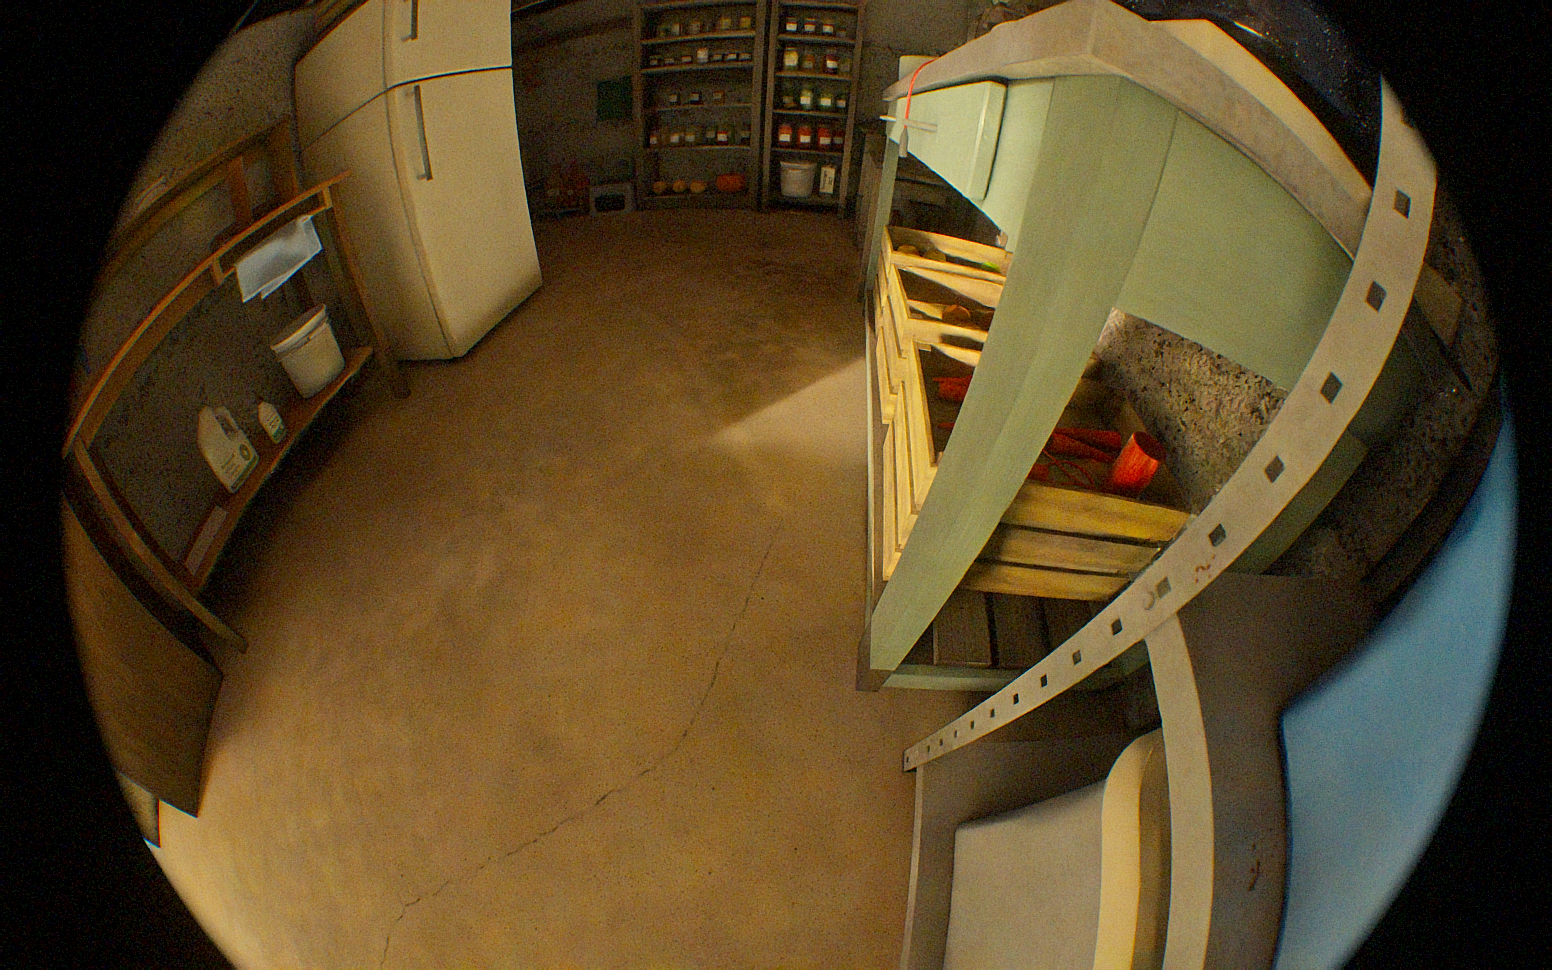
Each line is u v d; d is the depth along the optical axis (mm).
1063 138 176
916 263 1088
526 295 1602
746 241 2189
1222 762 127
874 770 636
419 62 543
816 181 2727
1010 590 722
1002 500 340
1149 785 181
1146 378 747
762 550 912
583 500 968
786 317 1578
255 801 298
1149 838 157
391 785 489
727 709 696
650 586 840
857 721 692
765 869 522
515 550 865
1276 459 137
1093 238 179
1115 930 128
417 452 1043
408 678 638
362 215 833
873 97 2182
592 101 2249
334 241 721
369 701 583
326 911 230
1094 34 85
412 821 459
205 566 441
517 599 791
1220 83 71
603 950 395
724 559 892
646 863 511
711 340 1443
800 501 1003
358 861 355
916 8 1599
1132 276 187
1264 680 152
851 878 515
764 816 581
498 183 1188
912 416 680
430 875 401
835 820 580
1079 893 198
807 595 850
